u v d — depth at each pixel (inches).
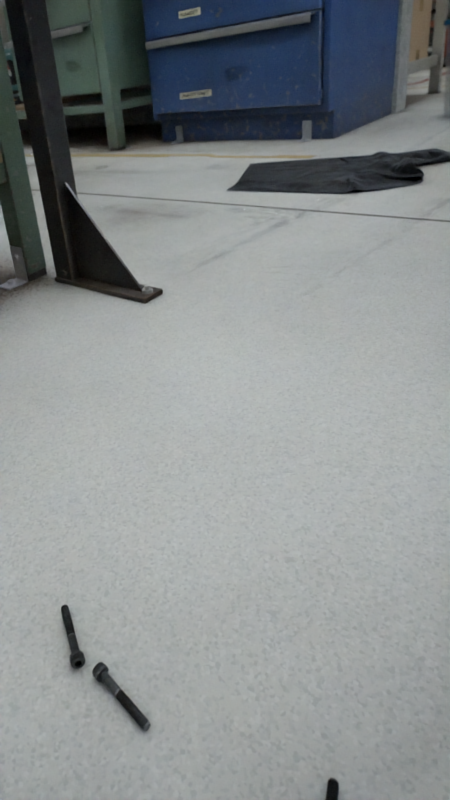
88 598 13.65
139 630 12.68
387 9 71.72
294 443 17.80
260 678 11.34
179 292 30.45
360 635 11.86
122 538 15.24
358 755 9.90
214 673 11.57
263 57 67.32
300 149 64.15
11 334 28.54
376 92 74.30
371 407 18.91
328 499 15.45
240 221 41.11
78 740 10.77
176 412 20.28
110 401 21.56
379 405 18.95
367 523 14.51
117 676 11.80
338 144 63.75
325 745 10.11
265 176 53.34
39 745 10.78
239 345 24.14
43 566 14.74
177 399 21.03
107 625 12.91
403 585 12.77
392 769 9.64
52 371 24.38
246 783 9.76
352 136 67.28
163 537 15.06
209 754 10.24
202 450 18.13
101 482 17.42
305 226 37.89
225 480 16.72
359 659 11.41
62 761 10.48
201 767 10.07
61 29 82.07
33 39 28.22
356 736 10.17
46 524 16.11
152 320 27.69
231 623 12.52
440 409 18.29
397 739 10.03
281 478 16.46
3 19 131.42
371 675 11.09
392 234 34.08
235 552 14.28
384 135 64.96
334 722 10.43
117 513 16.12
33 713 11.35
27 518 16.44
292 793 9.53
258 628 12.32
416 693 10.68
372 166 48.45
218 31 68.70
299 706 10.77
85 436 19.73
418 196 40.64
